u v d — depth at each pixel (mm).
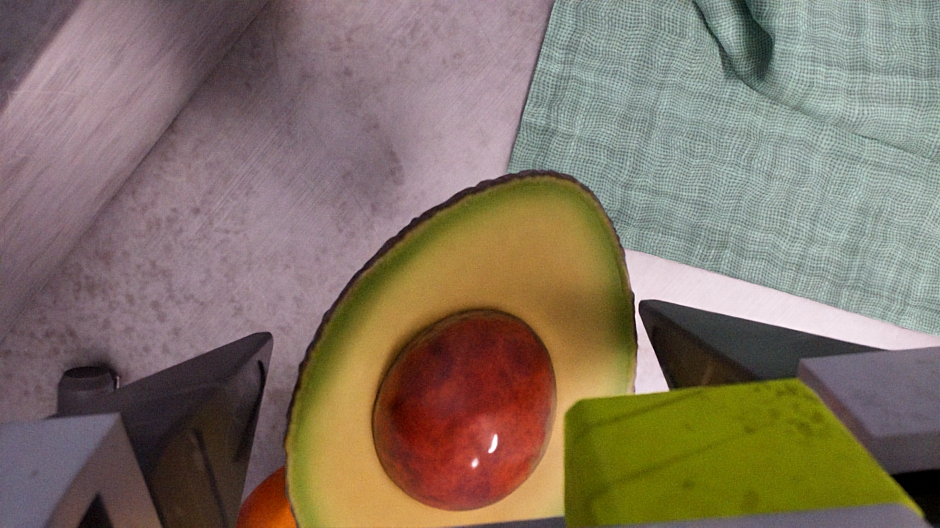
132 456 75
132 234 236
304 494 124
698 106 222
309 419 124
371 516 126
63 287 240
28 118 165
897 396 69
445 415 114
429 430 114
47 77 160
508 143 227
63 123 178
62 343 242
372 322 125
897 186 220
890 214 222
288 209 233
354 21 225
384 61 226
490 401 115
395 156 229
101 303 240
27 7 150
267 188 233
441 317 128
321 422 124
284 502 199
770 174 223
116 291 239
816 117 212
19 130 165
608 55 222
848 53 205
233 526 104
